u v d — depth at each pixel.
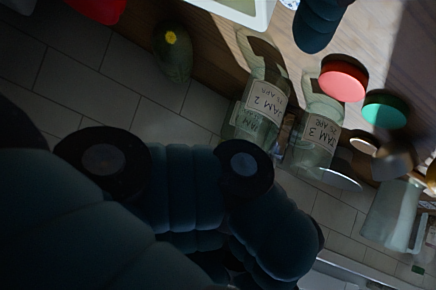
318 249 0.052
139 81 0.529
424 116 0.378
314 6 0.075
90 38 0.490
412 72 0.308
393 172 0.432
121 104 0.520
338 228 0.775
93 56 0.494
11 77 0.451
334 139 0.458
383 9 0.248
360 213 0.805
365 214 0.814
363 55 0.313
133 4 0.399
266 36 0.349
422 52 0.276
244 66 0.443
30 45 0.457
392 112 0.372
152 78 0.538
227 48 0.412
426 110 0.363
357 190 0.641
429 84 0.315
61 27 0.471
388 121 0.398
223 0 0.180
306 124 0.456
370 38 0.286
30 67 0.459
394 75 0.324
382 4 0.244
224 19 0.350
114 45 0.506
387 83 0.343
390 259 0.880
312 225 0.050
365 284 0.994
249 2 0.180
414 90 0.335
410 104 0.365
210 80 0.548
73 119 0.491
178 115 0.566
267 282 0.059
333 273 0.924
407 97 0.354
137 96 0.530
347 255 0.800
